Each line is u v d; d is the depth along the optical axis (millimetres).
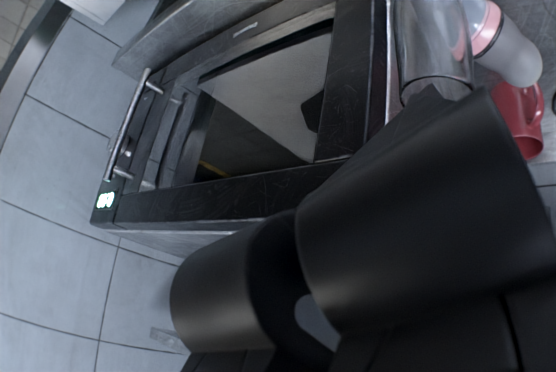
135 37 567
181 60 534
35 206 560
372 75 270
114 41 704
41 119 577
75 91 634
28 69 551
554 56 367
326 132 276
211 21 479
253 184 309
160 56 574
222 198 329
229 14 461
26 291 522
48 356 528
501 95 453
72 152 627
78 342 584
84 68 650
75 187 627
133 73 633
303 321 759
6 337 470
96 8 535
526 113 419
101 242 658
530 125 406
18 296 508
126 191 483
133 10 740
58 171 602
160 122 492
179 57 571
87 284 622
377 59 281
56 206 593
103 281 650
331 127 275
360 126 257
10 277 502
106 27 687
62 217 601
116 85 708
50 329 545
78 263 614
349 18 310
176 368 743
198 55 497
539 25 332
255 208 296
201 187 359
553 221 488
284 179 287
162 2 659
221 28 491
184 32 509
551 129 518
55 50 597
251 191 307
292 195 275
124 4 720
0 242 496
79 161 637
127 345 664
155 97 544
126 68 619
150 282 731
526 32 353
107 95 691
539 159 529
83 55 647
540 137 409
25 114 551
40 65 573
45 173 580
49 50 586
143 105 568
